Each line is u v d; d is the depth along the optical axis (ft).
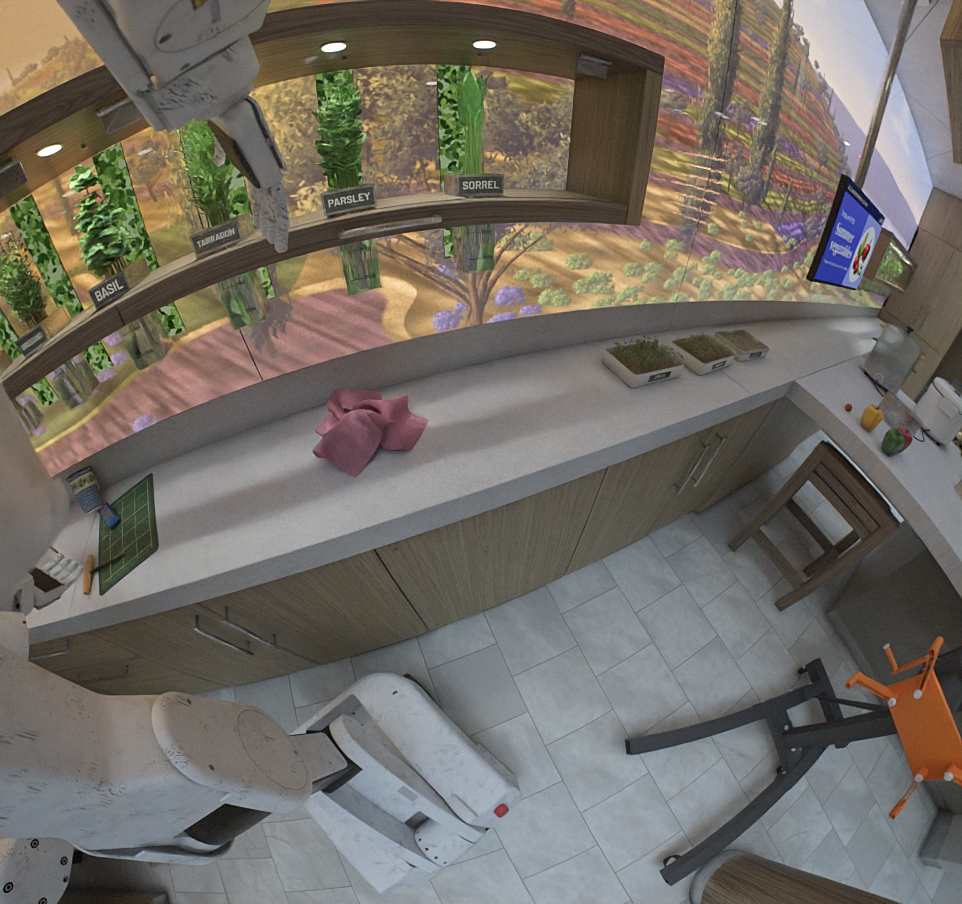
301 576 2.044
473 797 2.090
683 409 2.736
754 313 4.270
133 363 1.570
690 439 3.088
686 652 4.000
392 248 2.047
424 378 2.908
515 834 2.527
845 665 3.435
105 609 1.276
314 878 1.810
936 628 2.065
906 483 2.206
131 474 2.037
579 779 2.983
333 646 3.134
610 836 2.451
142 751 0.420
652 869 2.065
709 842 1.980
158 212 1.090
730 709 3.381
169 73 0.185
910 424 2.585
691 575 4.798
